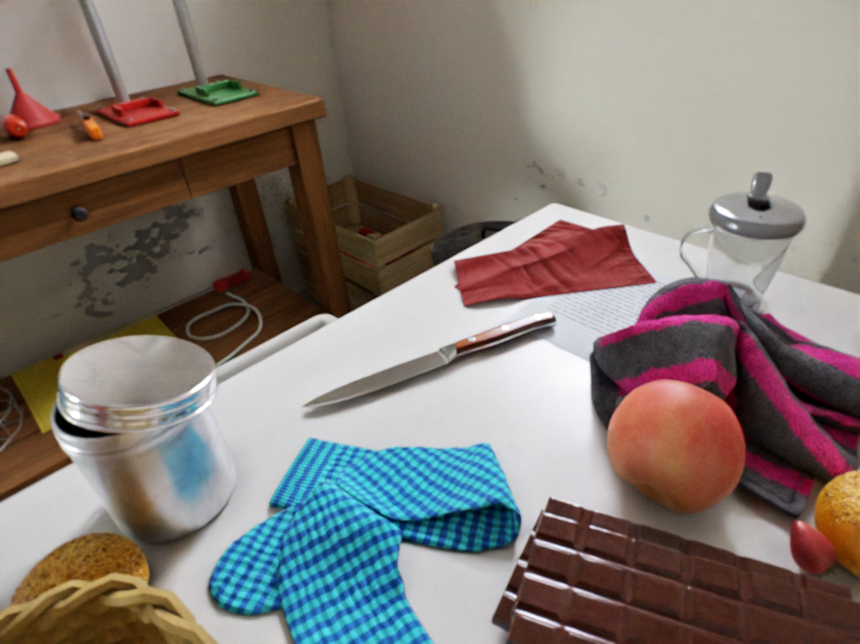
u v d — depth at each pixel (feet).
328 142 6.813
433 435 1.407
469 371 1.601
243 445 1.421
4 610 0.792
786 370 1.349
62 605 0.800
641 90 4.029
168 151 3.797
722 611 0.873
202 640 0.741
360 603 1.051
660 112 4.001
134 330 5.581
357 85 6.380
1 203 3.259
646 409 1.100
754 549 1.104
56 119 4.357
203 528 1.225
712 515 1.171
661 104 3.970
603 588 0.915
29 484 4.091
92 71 4.865
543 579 0.940
